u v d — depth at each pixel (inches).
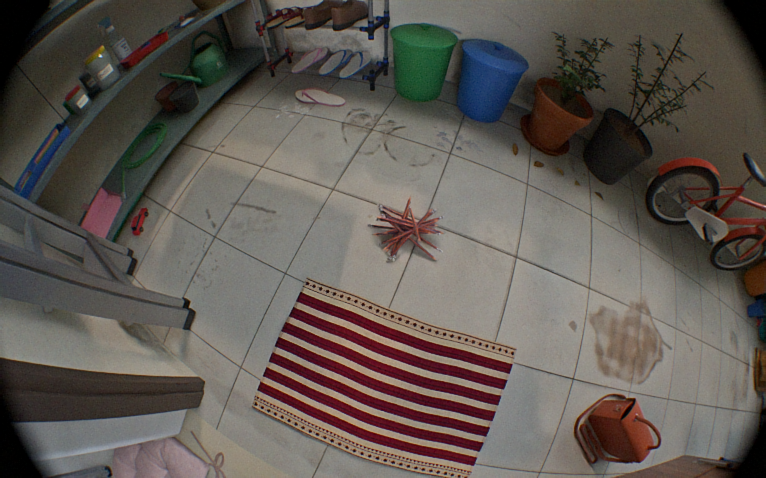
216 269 28.25
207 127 38.82
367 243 29.91
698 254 30.04
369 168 34.14
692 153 25.40
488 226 31.03
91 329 13.28
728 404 16.10
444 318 26.70
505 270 28.82
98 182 29.51
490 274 28.63
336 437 21.27
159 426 16.49
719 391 18.00
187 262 28.47
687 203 24.26
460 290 27.90
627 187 35.24
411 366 24.41
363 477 19.73
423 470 19.86
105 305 13.16
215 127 38.63
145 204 32.22
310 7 33.55
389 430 21.73
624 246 30.35
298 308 26.49
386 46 37.67
